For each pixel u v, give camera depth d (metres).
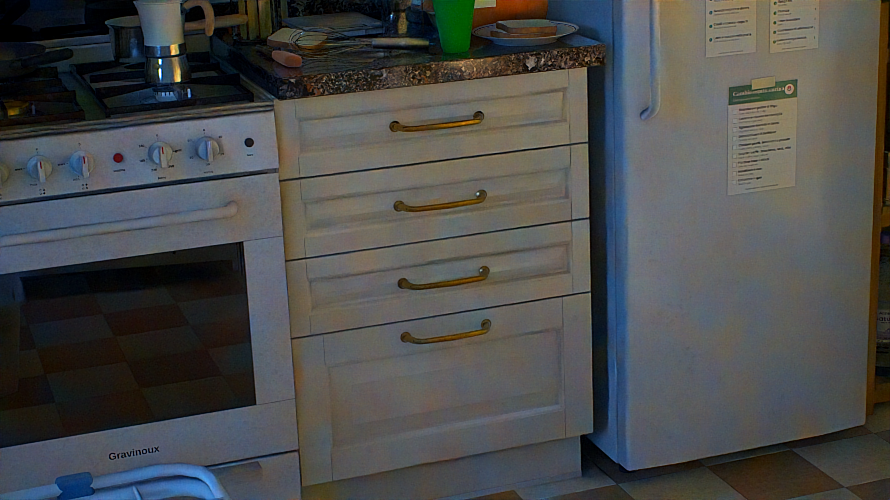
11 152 2.668
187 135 2.759
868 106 3.170
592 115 3.132
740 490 3.208
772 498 3.169
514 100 2.972
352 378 3.003
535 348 3.118
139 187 2.786
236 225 2.821
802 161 3.143
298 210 2.878
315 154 2.862
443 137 2.937
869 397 3.521
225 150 2.784
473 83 2.928
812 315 3.246
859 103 3.159
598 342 3.254
